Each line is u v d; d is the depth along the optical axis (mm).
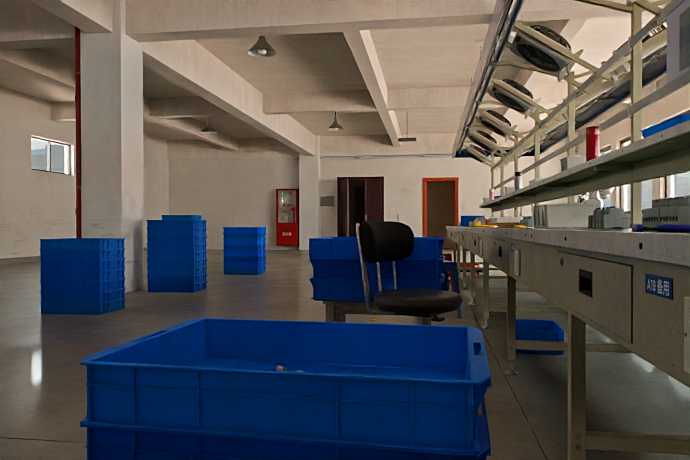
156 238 6626
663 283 728
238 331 1233
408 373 1123
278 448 797
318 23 6227
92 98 6524
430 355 1152
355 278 2579
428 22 6201
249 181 18605
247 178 18614
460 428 747
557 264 1326
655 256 706
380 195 17972
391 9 6105
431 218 19554
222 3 6387
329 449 782
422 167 17765
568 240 1146
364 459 772
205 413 819
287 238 18167
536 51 3533
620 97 5127
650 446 1589
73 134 13919
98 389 853
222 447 813
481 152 8820
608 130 14102
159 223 6620
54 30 6697
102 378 851
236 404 809
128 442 843
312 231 17999
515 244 1984
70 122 13803
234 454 810
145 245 17446
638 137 2823
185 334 1157
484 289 4228
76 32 6561
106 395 850
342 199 17921
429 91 11784
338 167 18161
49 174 13037
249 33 6541
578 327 1615
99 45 6505
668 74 2390
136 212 6806
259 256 9013
